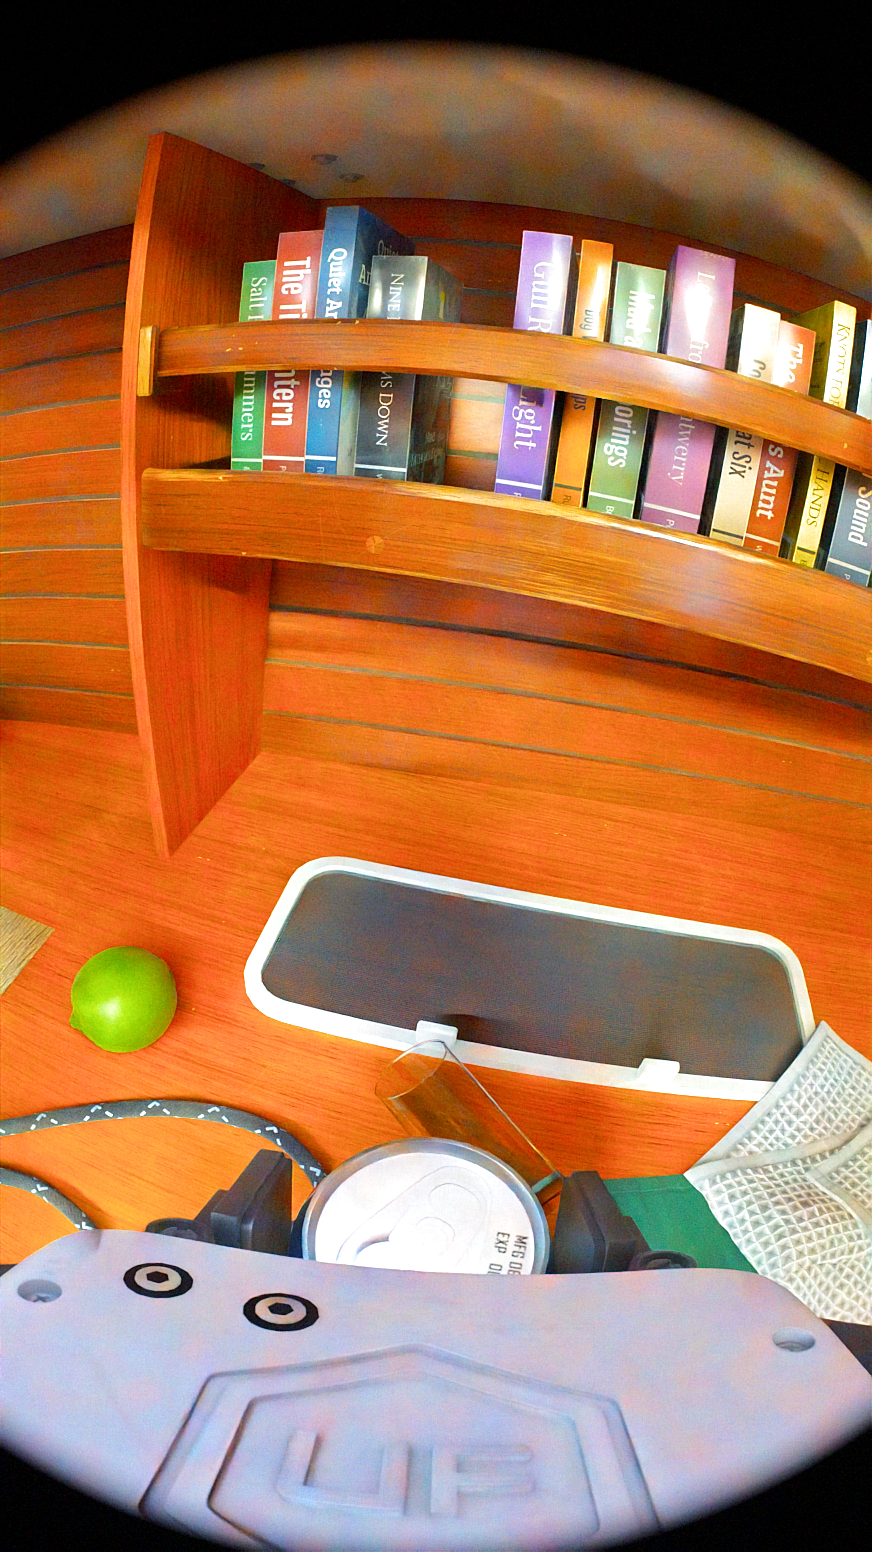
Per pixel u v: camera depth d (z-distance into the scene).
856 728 0.600
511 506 0.335
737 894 0.565
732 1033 0.438
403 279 0.318
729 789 0.649
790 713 0.605
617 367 0.286
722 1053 0.424
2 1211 0.278
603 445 0.356
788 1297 0.058
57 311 0.498
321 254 0.308
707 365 0.274
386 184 0.396
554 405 0.338
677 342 0.293
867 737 0.602
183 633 0.485
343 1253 0.122
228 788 0.628
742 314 0.277
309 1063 0.401
